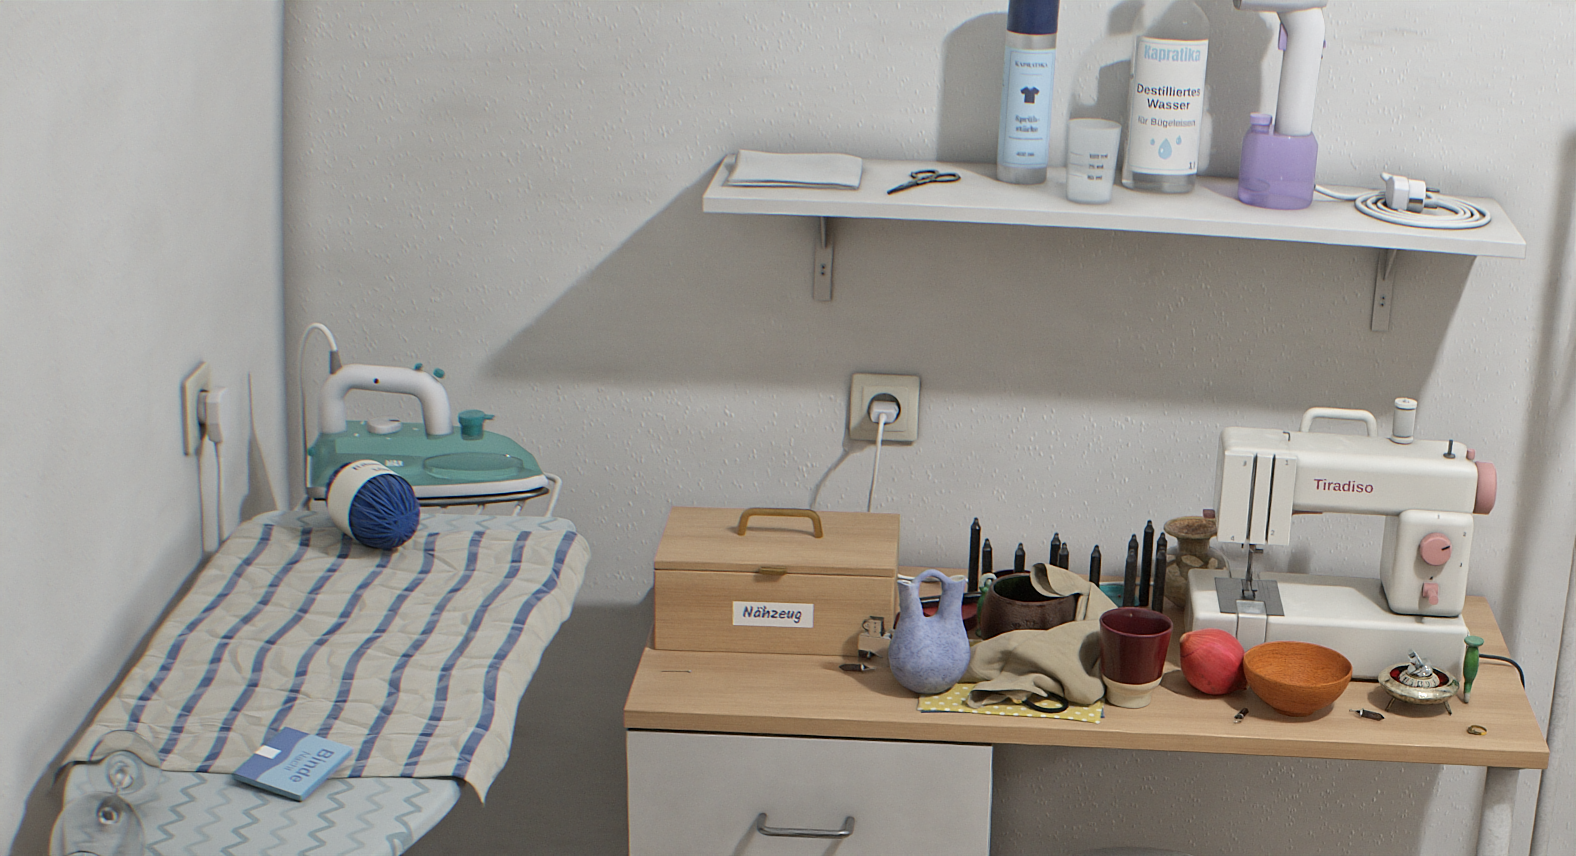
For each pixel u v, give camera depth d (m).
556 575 2.575
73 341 2.146
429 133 2.800
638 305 2.927
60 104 2.025
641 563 3.075
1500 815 2.865
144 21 2.222
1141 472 3.089
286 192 2.808
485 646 2.396
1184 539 3.013
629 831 2.747
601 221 2.875
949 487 3.073
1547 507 3.161
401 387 2.707
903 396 3.004
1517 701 2.923
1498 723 2.863
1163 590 2.966
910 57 2.828
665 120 2.829
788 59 2.813
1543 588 3.210
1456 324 3.042
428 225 2.851
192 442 2.531
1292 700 2.781
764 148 2.858
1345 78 2.891
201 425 2.554
